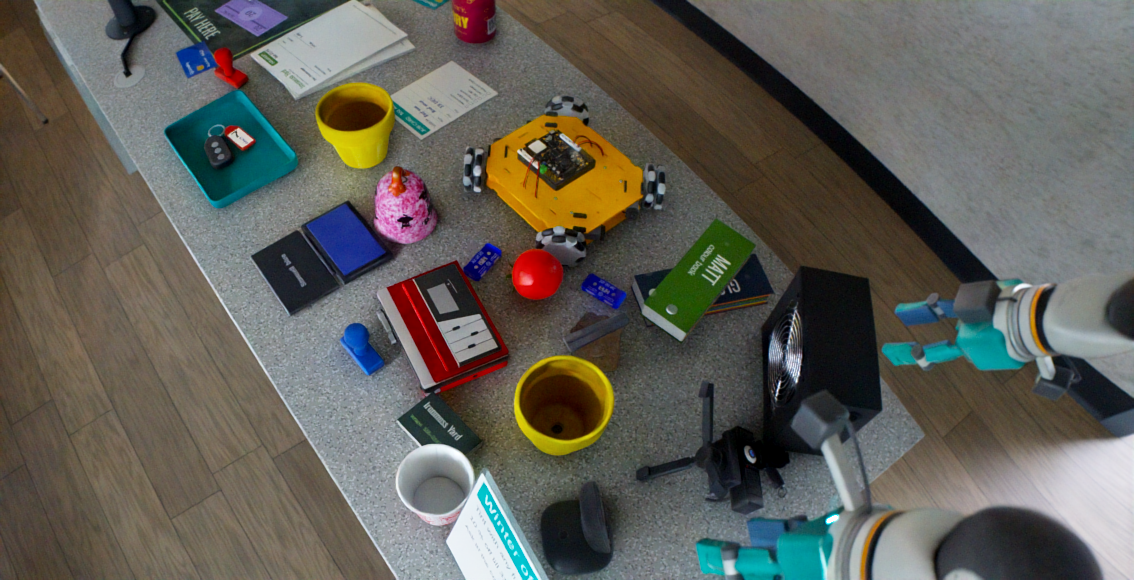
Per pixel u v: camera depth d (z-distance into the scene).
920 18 1.434
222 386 2.006
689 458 0.788
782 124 2.016
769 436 0.799
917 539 0.322
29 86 2.608
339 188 1.034
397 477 0.786
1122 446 1.527
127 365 2.079
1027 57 1.301
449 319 0.889
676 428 0.845
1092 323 0.440
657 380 0.867
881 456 0.787
